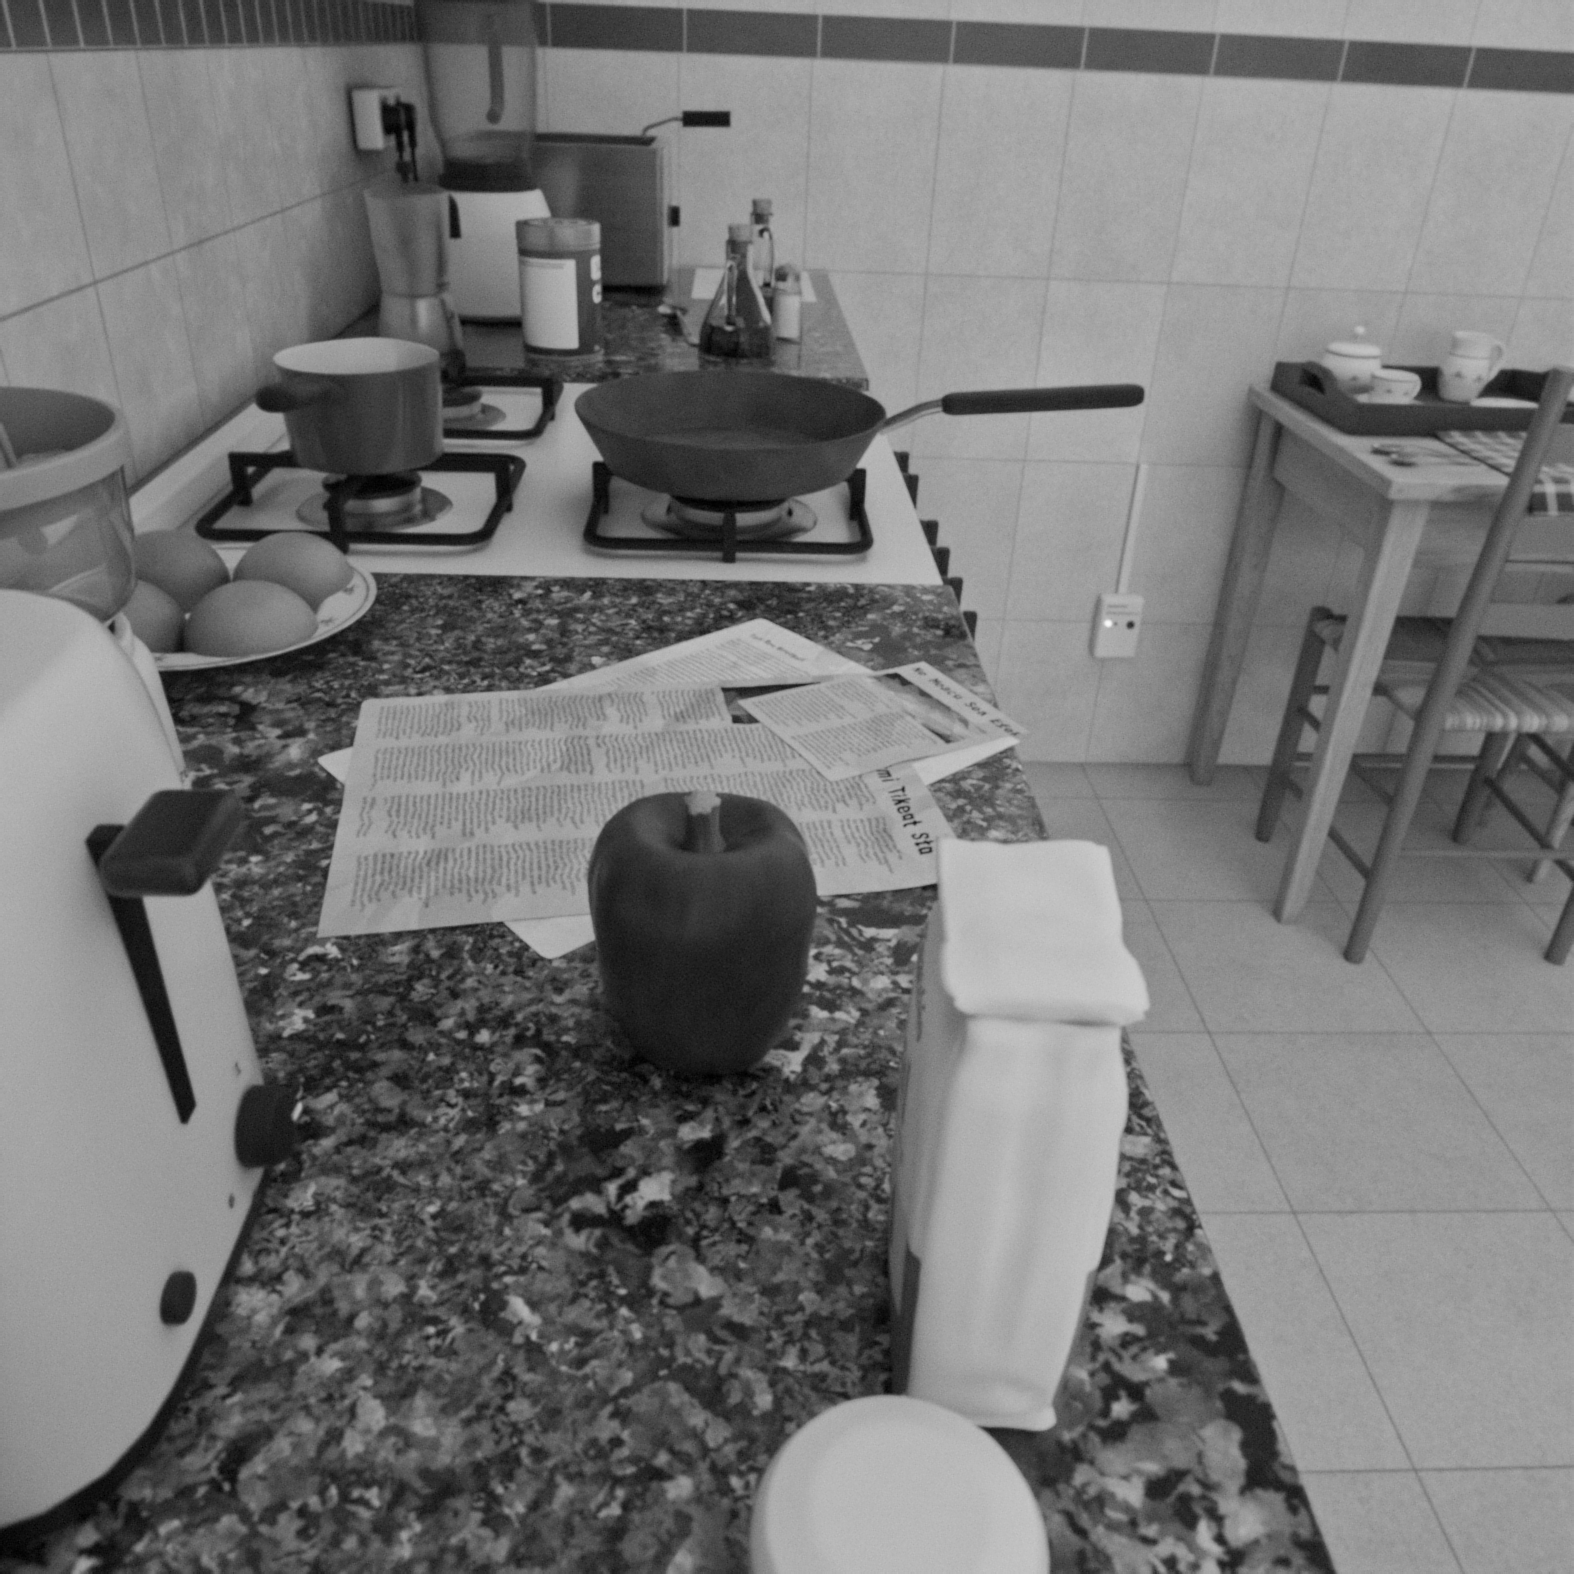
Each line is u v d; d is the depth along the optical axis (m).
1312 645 2.116
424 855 0.570
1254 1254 1.514
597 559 0.934
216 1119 0.355
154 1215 0.317
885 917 0.545
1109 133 1.984
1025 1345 0.321
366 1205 0.402
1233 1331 0.374
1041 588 2.360
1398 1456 1.298
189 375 1.103
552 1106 0.442
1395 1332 1.426
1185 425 2.218
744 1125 0.438
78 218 0.909
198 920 0.346
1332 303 2.123
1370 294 2.118
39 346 0.861
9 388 0.543
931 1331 0.321
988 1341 0.321
